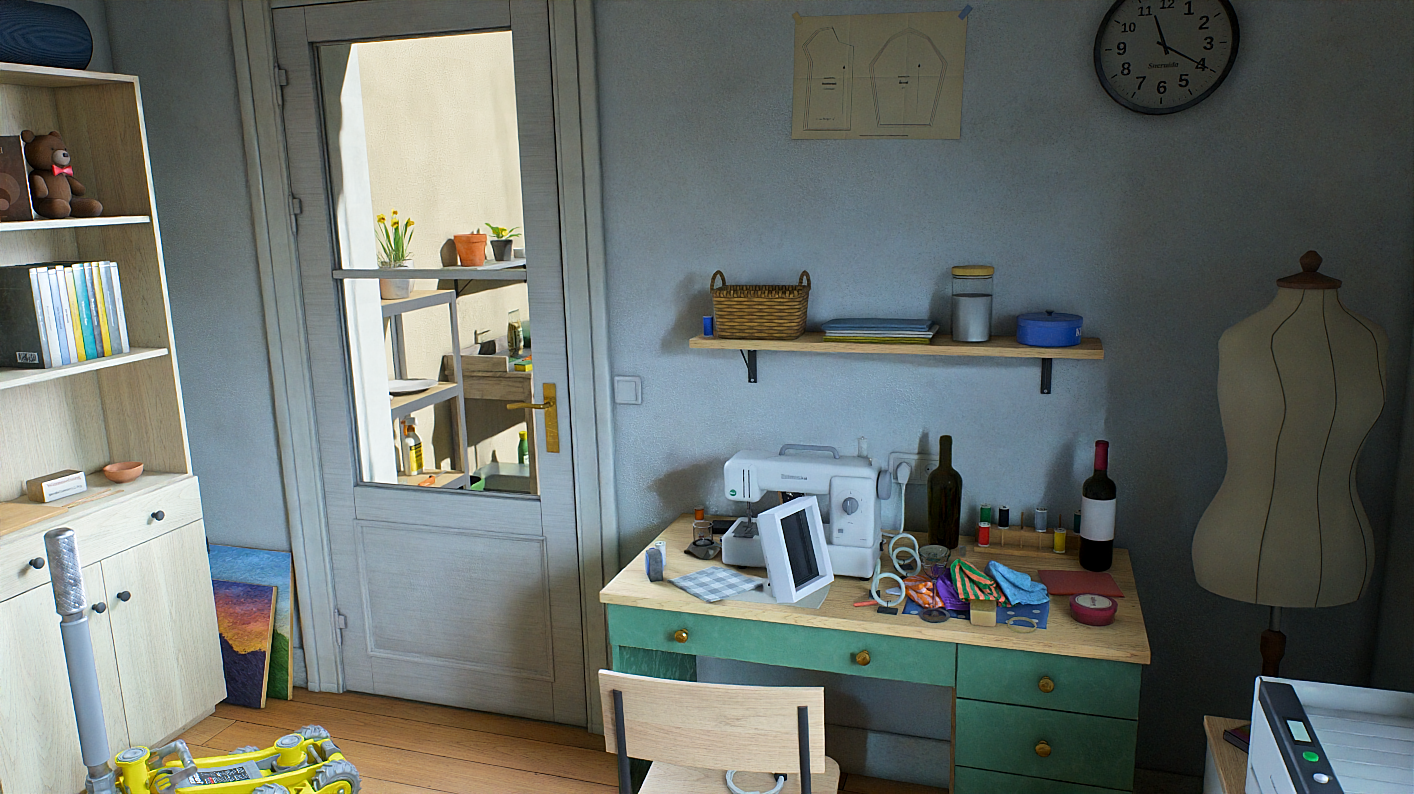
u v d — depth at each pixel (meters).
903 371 2.654
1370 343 2.013
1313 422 1.988
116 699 2.935
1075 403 2.535
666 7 2.650
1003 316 2.546
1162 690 2.615
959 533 2.697
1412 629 2.200
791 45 2.571
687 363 2.839
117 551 2.918
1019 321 2.418
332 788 2.777
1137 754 2.670
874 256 2.615
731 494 2.465
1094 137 2.396
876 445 2.718
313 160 3.084
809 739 1.766
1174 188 2.366
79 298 2.872
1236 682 2.553
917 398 2.657
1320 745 1.441
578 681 3.176
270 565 3.437
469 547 3.204
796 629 2.247
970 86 2.459
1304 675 2.499
